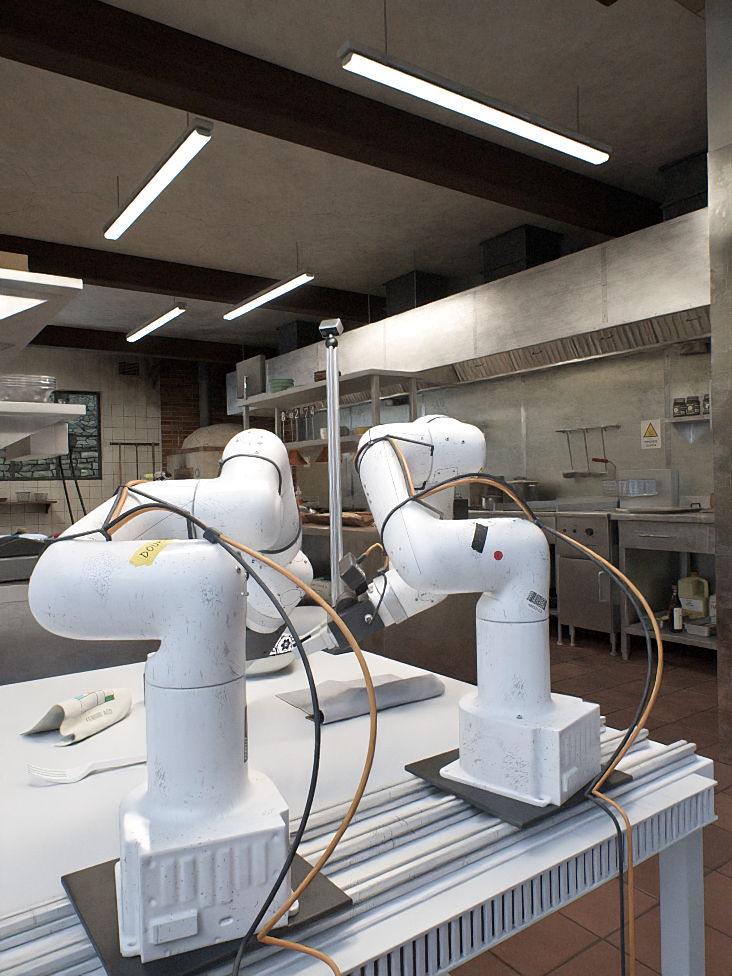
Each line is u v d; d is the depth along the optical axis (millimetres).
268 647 1048
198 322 7979
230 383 8483
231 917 504
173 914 488
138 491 712
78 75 2771
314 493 8774
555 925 1756
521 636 746
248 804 551
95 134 3707
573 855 662
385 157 3530
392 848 675
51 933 557
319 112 3247
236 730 552
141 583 532
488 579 742
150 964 479
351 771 858
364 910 574
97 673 1344
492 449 6219
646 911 1808
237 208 4737
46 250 5264
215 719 537
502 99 3459
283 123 3175
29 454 1840
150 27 2799
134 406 9343
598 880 685
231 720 547
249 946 498
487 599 778
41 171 4121
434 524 743
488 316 4898
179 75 2866
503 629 749
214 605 535
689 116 3665
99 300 6955
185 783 531
